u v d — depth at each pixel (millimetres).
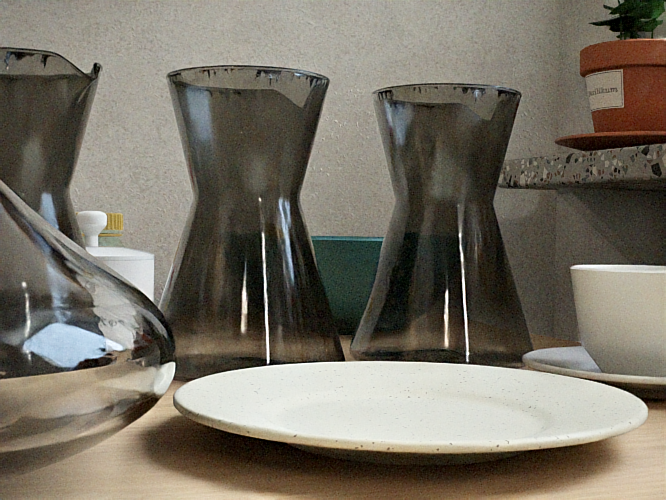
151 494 322
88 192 946
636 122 864
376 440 325
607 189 949
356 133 1054
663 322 520
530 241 1144
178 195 981
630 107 863
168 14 971
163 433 417
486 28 1113
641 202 965
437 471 359
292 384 475
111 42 950
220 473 351
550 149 1151
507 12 1123
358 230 1058
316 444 329
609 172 820
